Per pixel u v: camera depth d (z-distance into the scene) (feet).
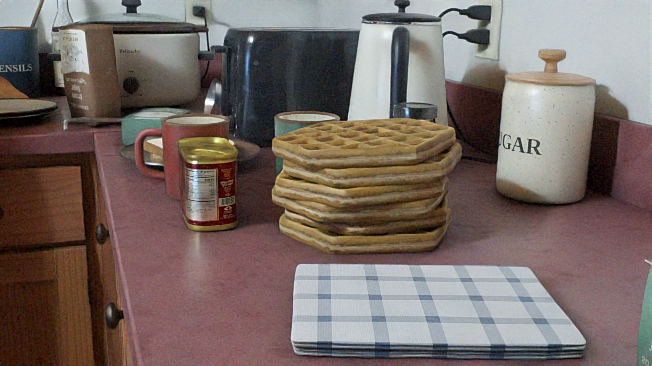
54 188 4.372
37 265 4.448
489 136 3.944
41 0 5.536
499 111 3.834
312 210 2.301
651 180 2.836
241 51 3.831
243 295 1.985
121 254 2.281
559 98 2.798
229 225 2.535
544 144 2.848
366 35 3.435
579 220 2.721
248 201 2.901
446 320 1.745
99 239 3.637
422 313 1.779
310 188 2.291
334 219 2.277
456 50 4.357
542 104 2.816
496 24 3.887
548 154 2.853
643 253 2.370
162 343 1.701
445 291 1.918
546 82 2.798
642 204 2.891
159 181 3.189
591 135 2.936
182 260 2.240
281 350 1.678
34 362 4.588
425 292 1.910
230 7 6.466
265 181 3.221
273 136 3.911
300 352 1.652
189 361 1.619
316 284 1.952
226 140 2.714
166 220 2.636
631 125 2.921
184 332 1.759
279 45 3.818
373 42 3.398
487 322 1.740
